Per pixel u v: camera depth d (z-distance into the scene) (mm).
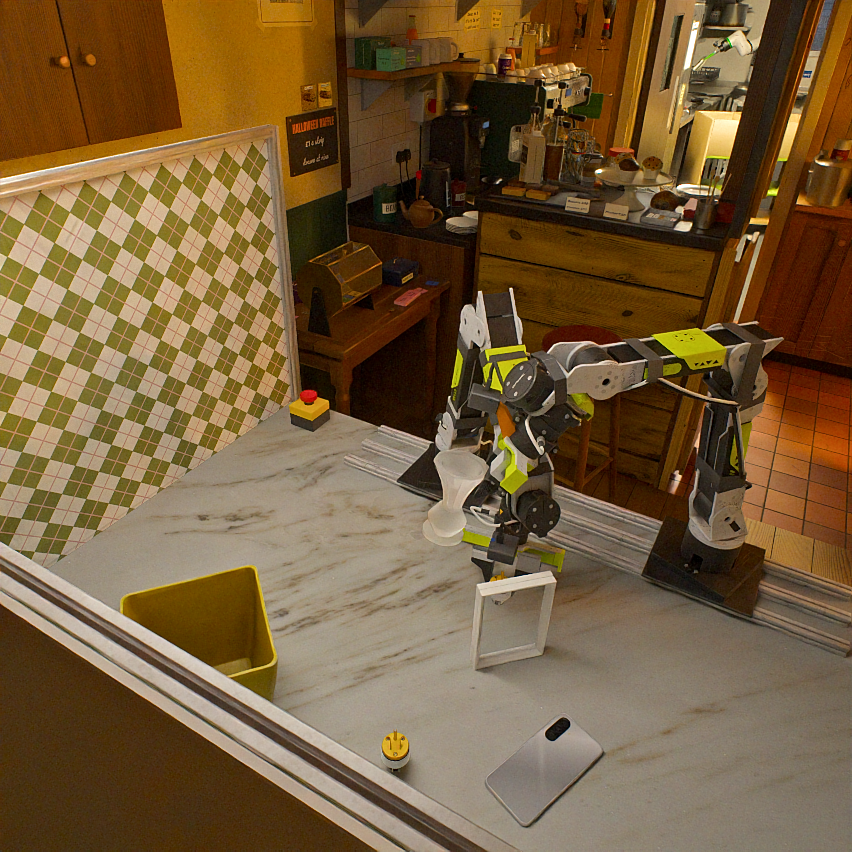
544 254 2615
